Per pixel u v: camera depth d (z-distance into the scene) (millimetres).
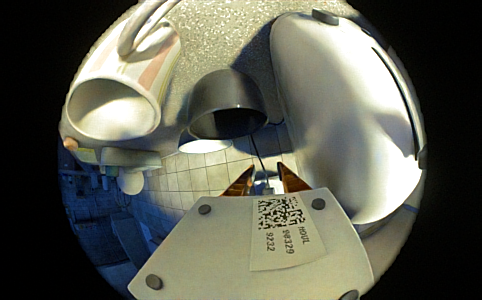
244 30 73
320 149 67
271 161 382
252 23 63
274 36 68
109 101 50
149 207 656
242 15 52
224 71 109
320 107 56
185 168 514
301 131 99
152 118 69
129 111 71
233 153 431
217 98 101
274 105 259
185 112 223
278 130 380
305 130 87
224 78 105
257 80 166
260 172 392
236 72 112
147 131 71
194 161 495
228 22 60
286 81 94
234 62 123
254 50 104
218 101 100
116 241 756
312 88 57
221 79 105
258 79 164
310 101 64
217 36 77
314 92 57
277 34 63
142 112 76
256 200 50
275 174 374
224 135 201
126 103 69
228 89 103
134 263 525
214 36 76
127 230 665
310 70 52
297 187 81
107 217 823
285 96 124
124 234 599
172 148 463
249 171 125
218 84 103
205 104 102
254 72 147
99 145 183
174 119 238
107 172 238
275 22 55
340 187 51
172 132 304
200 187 476
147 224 691
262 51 106
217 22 58
